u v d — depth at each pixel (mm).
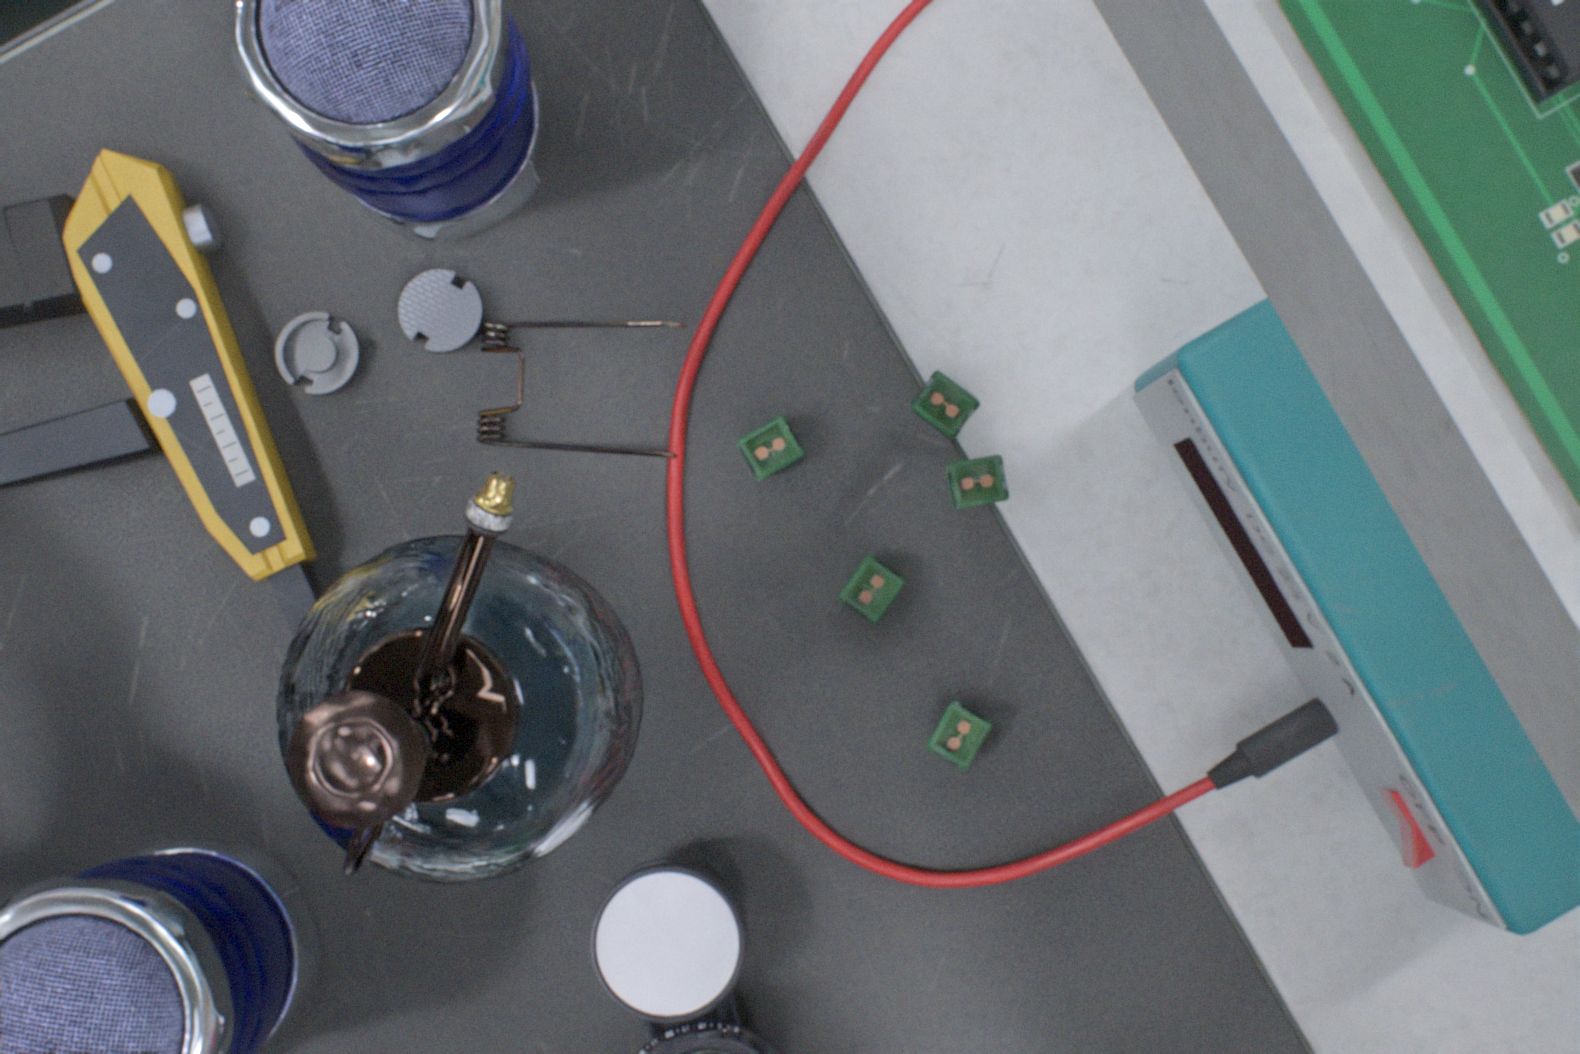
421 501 620
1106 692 618
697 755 616
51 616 618
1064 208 625
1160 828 615
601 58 627
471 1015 611
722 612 618
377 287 623
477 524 449
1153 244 624
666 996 578
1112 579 619
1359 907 613
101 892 495
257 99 509
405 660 486
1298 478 544
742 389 622
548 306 623
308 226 624
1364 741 571
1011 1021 611
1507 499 222
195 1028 493
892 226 624
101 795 615
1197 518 620
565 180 625
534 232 624
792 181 621
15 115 626
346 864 466
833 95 627
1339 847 614
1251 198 245
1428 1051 611
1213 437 549
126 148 626
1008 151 626
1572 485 240
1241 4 225
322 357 615
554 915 613
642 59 627
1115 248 624
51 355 622
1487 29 239
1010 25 628
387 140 505
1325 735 590
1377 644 542
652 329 623
